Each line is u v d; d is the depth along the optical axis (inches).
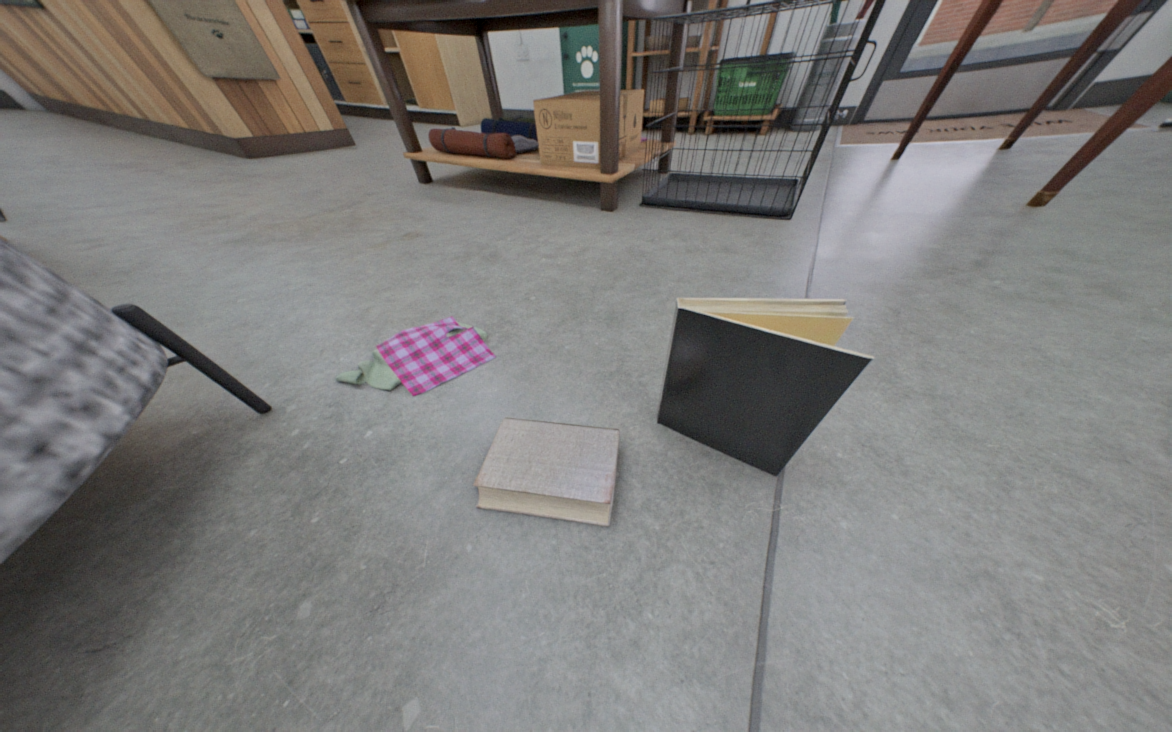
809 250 39.19
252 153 83.91
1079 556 15.44
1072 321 27.21
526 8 42.19
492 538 16.26
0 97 116.06
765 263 37.29
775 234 43.17
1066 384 22.57
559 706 12.06
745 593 14.32
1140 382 22.53
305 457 20.19
